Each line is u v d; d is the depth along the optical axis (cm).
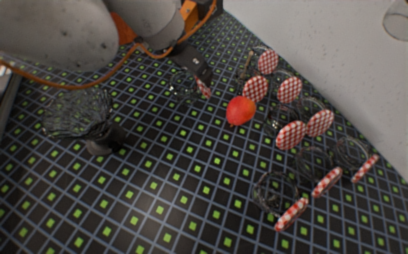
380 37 34.1
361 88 41.4
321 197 33.0
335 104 49.4
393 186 35.5
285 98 46.5
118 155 34.7
